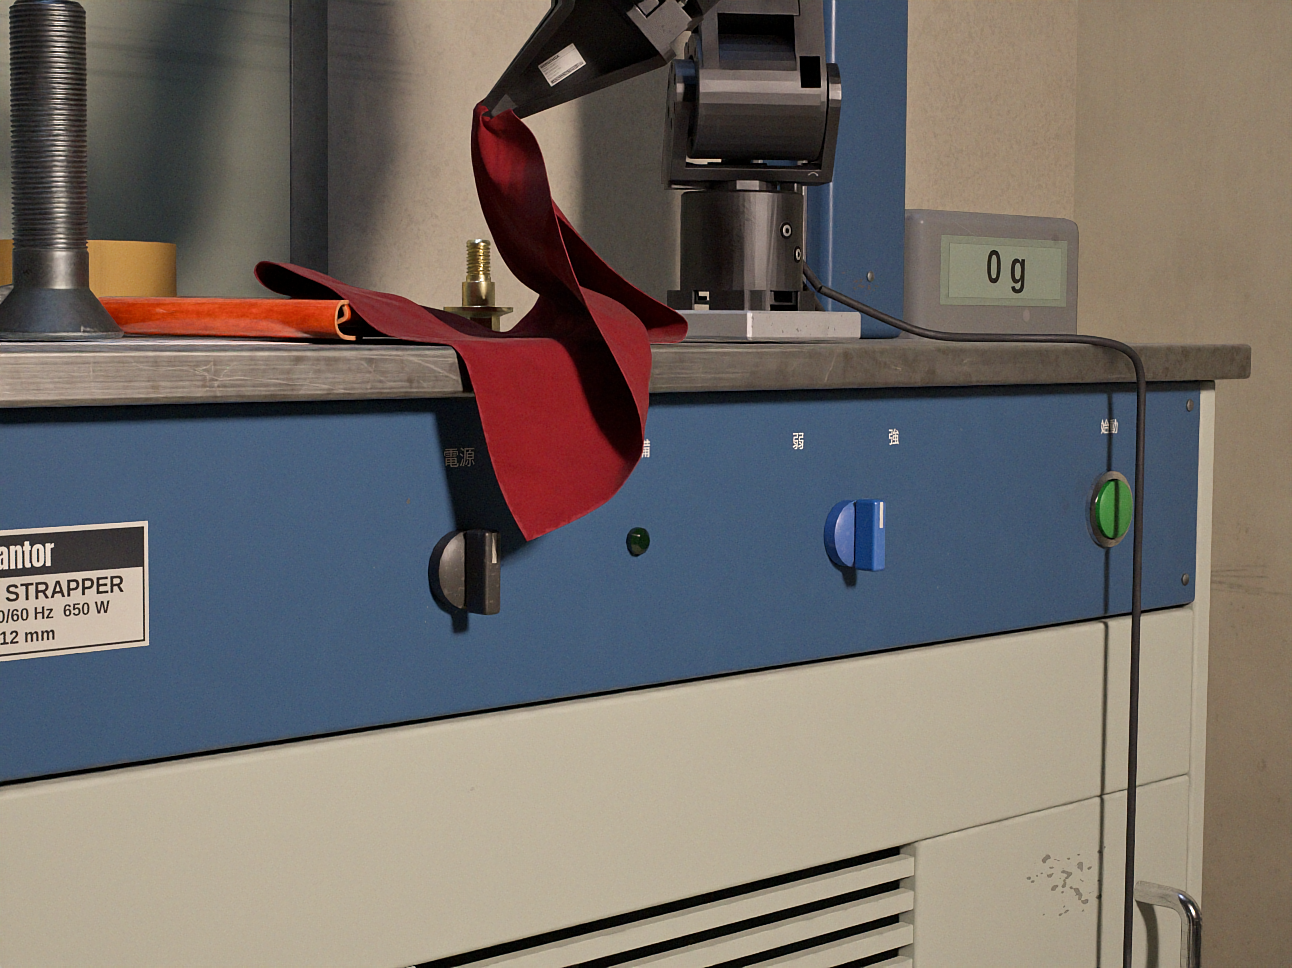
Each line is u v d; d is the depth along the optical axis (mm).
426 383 869
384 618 887
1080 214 2163
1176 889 1258
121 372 775
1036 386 1181
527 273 990
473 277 1073
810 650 1067
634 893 992
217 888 837
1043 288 1861
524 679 940
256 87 1506
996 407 1158
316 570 862
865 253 1432
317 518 861
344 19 1553
